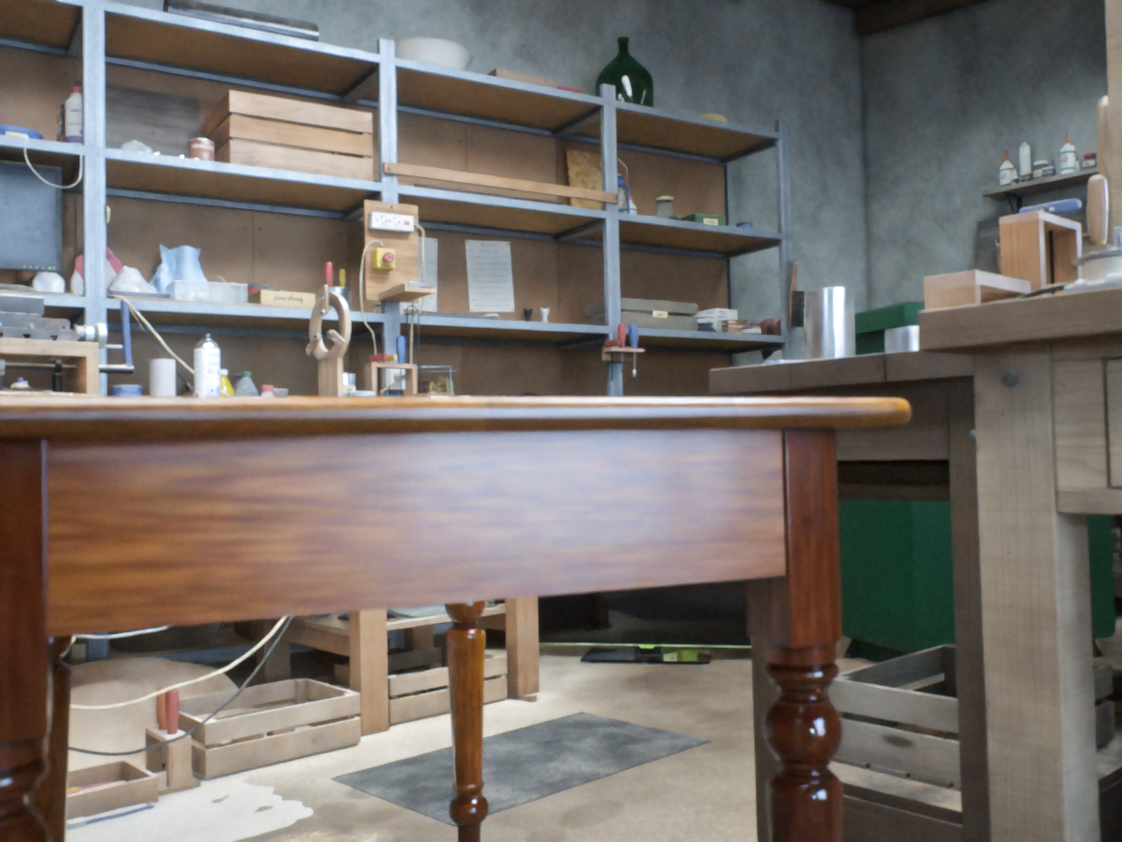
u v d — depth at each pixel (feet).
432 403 2.435
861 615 11.458
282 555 2.447
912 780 5.168
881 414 2.970
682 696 10.133
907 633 10.728
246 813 7.050
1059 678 3.410
